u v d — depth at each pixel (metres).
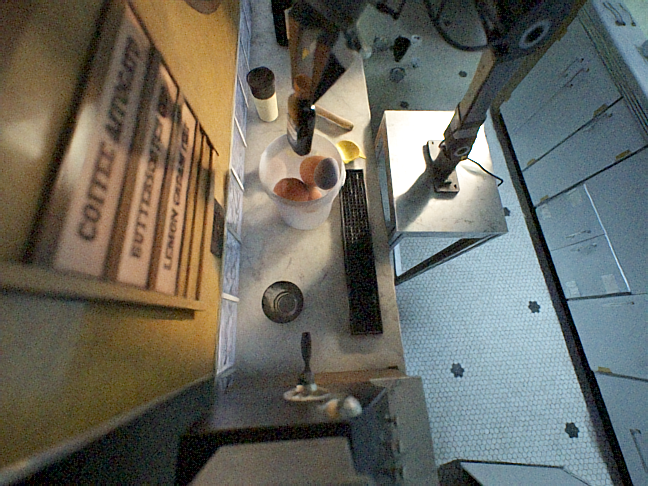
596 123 1.324
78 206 0.187
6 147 0.148
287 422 0.298
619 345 1.266
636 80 1.153
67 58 0.189
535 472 1.258
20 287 0.146
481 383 1.467
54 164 0.176
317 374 0.575
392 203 0.721
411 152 0.752
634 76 1.159
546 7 0.330
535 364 1.505
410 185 0.717
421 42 2.266
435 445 1.367
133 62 0.255
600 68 1.295
